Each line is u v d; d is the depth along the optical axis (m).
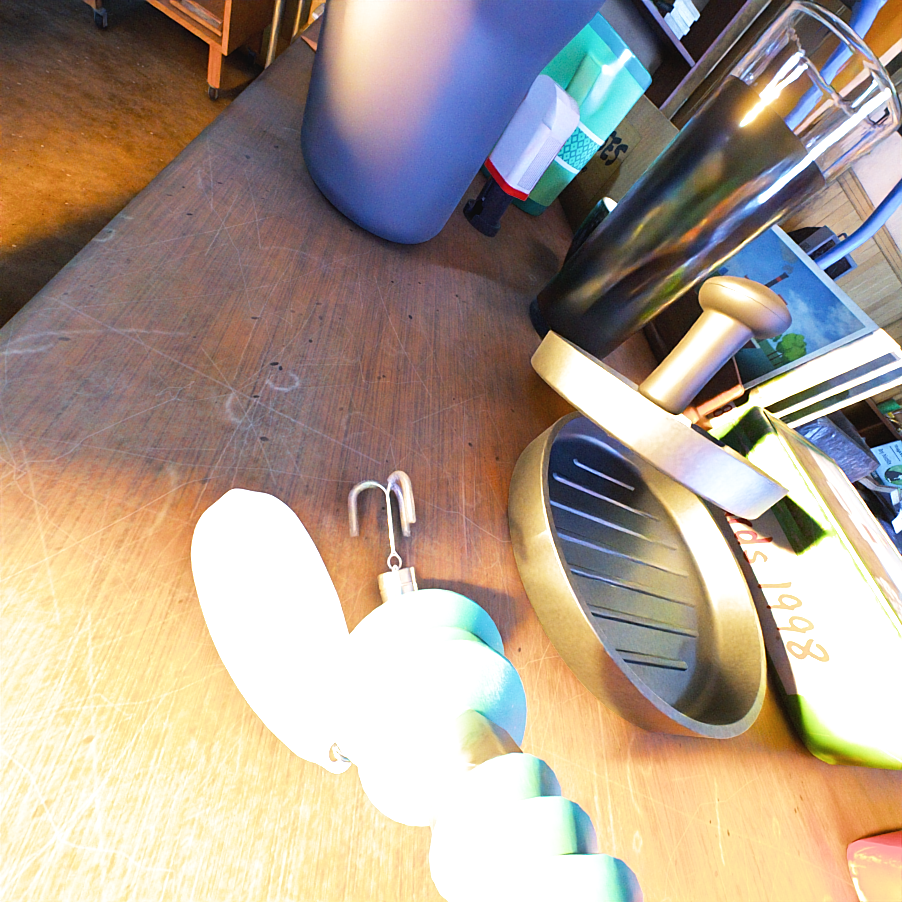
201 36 1.306
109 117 1.157
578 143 0.283
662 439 0.121
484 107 0.135
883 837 0.153
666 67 1.776
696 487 0.123
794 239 2.298
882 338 0.234
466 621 0.067
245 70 1.730
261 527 0.082
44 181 0.943
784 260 0.294
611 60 0.244
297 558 0.084
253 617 0.074
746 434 0.213
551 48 0.128
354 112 0.136
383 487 0.105
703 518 0.187
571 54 0.247
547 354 0.153
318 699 0.076
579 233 0.264
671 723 0.107
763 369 0.277
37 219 0.888
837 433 0.742
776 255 0.300
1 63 1.040
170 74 1.419
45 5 1.237
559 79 0.256
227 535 0.077
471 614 0.068
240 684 0.069
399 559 0.099
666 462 0.122
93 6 1.262
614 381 0.126
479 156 0.155
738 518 0.207
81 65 1.197
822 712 0.162
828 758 0.160
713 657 0.158
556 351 0.148
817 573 0.174
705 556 0.185
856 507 0.226
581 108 0.264
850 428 0.930
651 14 1.512
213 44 1.322
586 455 0.181
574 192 0.398
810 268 0.278
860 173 2.222
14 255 0.824
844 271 2.291
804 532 0.181
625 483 0.186
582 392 0.134
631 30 1.729
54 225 0.903
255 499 0.083
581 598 0.108
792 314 0.276
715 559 0.182
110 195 1.027
